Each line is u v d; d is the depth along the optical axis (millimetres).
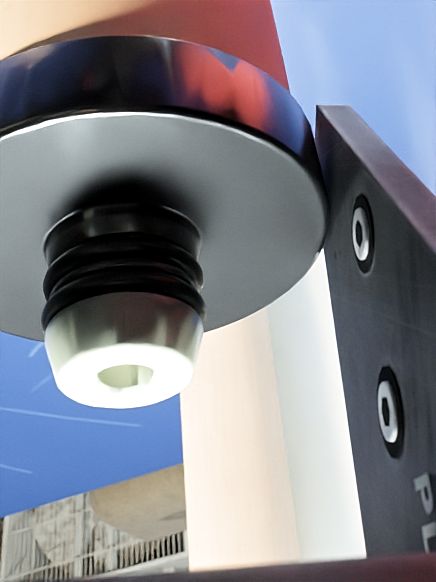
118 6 105
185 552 1948
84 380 95
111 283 94
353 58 436
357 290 98
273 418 398
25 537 2235
